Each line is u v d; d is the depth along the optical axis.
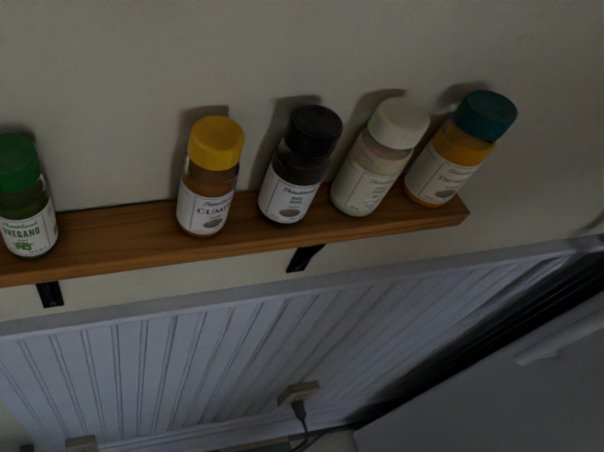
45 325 0.561
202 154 0.321
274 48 0.312
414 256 0.623
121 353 0.705
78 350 0.664
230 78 0.325
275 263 0.567
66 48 0.284
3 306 0.531
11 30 0.269
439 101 0.384
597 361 0.700
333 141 0.328
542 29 0.341
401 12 0.307
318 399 1.247
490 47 0.346
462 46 0.340
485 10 0.318
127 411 0.988
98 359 0.707
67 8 0.264
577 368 0.731
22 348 0.630
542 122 0.432
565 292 0.864
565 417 0.760
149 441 1.245
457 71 0.360
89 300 0.557
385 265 0.628
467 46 0.341
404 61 0.342
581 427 0.736
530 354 0.741
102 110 0.328
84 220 0.405
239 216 0.414
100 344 0.661
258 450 1.453
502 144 0.450
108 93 0.317
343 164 0.399
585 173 0.525
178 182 0.408
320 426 1.486
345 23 0.306
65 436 1.068
